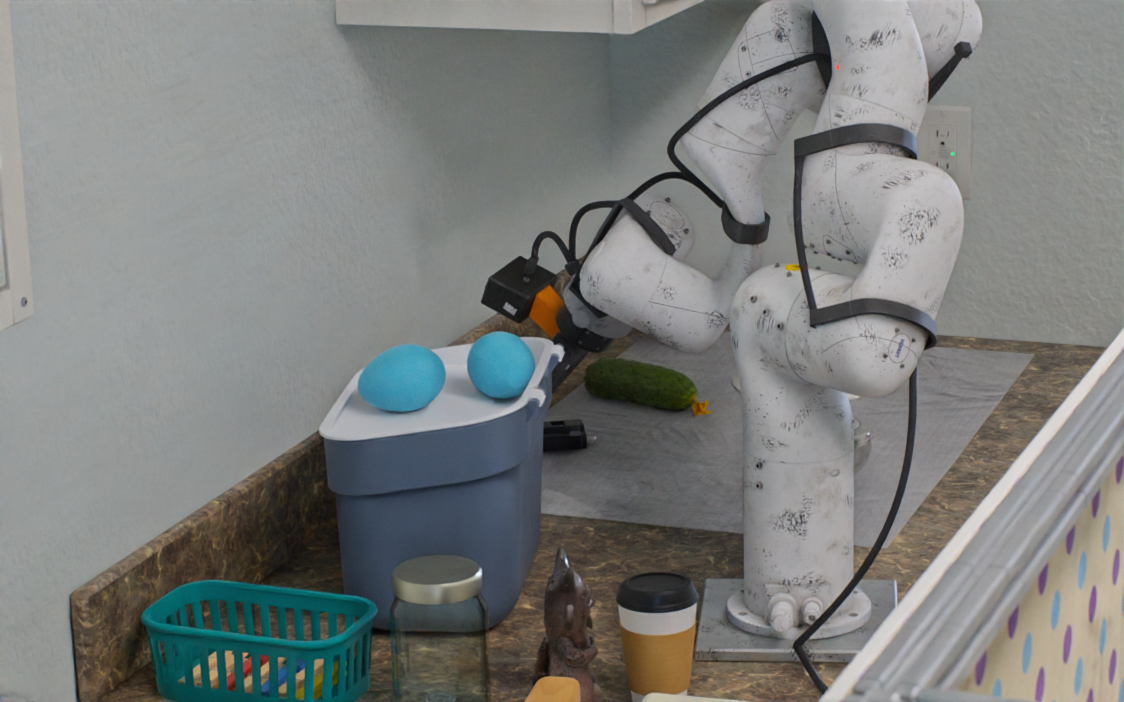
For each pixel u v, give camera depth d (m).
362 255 2.705
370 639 2.254
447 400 2.426
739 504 2.685
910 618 0.868
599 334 2.587
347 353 2.690
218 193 2.411
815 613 2.282
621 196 3.378
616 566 2.527
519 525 2.357
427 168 2.840
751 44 2.407
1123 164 3.142
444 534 2.318
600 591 2.465
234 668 2.209
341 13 2.601
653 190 3.360
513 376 2.388
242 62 2.435
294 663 2.186
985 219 3.219
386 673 2.290
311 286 2.602
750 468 2.309
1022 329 3.239
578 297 2.560
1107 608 1.186
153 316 2.318
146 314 2.306
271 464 2.528
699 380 3.107
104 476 2.260
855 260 2.263
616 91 3.343
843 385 2.215
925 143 3.215
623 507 2.685
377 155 2.721
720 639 2.314
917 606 0.880
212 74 2.384
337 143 2.632
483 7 2.547
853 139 2.255
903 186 2.200
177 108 2.330
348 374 2.695
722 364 3.169
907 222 2.194
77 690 2.243
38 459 2.160
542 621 2.397
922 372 3.115
